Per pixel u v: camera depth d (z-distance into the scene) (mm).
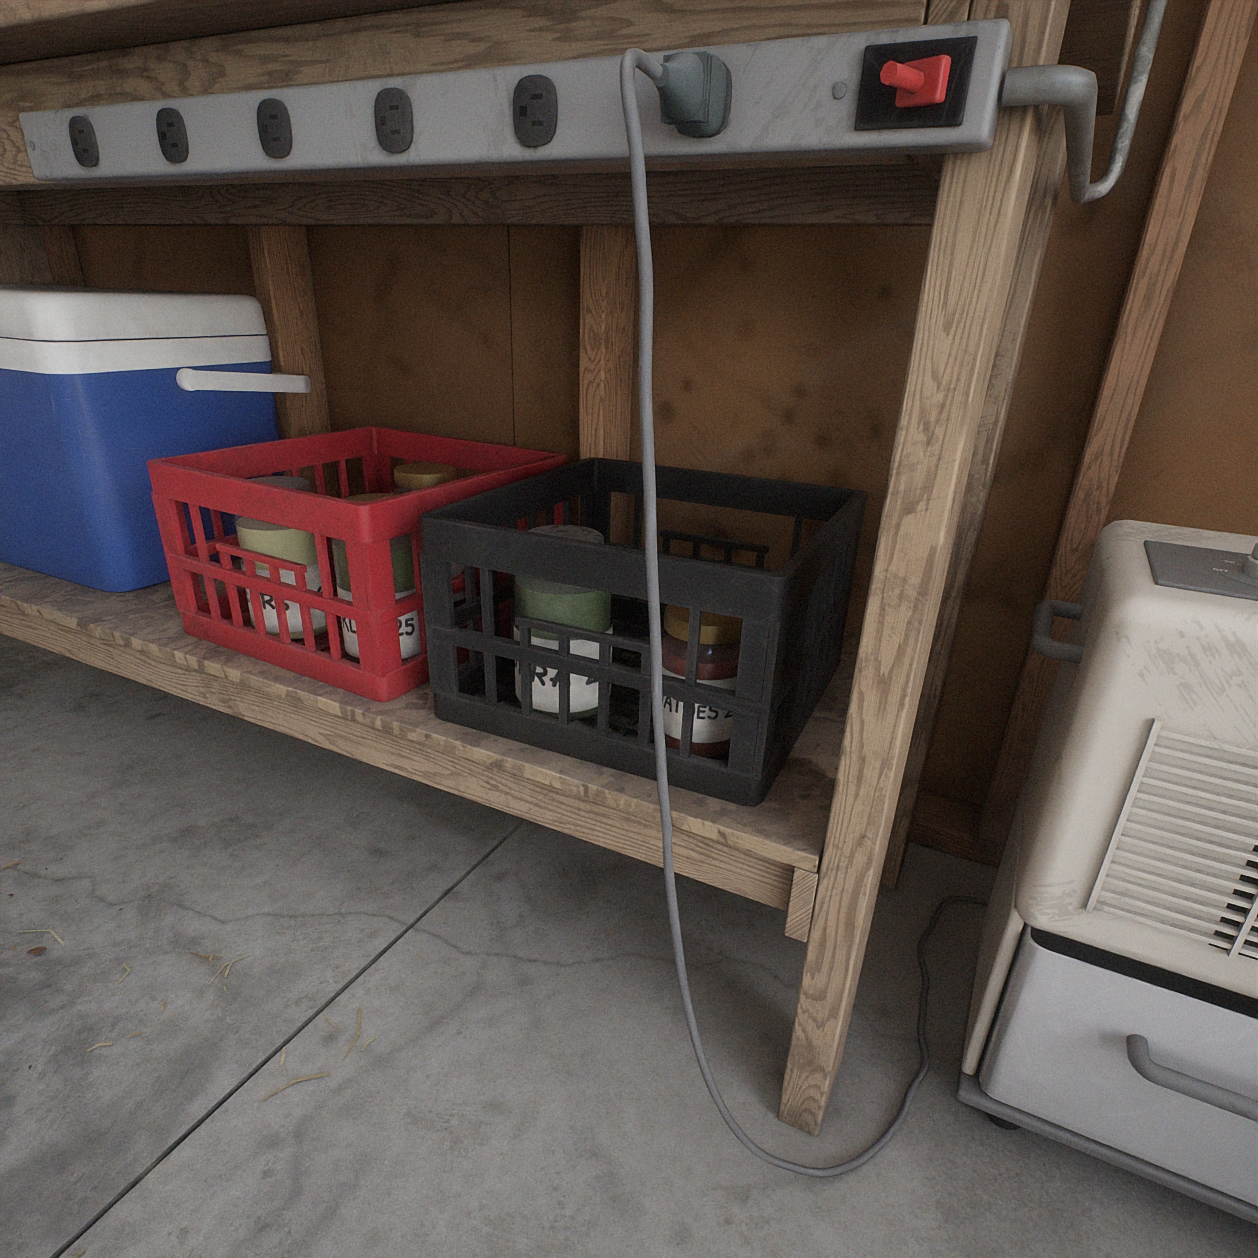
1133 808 536
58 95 663
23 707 1366
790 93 399
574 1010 831
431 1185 665
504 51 485
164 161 599
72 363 923
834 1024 653
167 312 1005
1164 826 535
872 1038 811
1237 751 494
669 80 373
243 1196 652
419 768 796
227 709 913
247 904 955
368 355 1329
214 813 1114
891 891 1014
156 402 1018
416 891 985
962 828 1077
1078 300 866
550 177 927
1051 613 652
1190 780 517
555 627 672
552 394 1199
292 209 1108
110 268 1532
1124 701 517
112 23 559
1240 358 822
